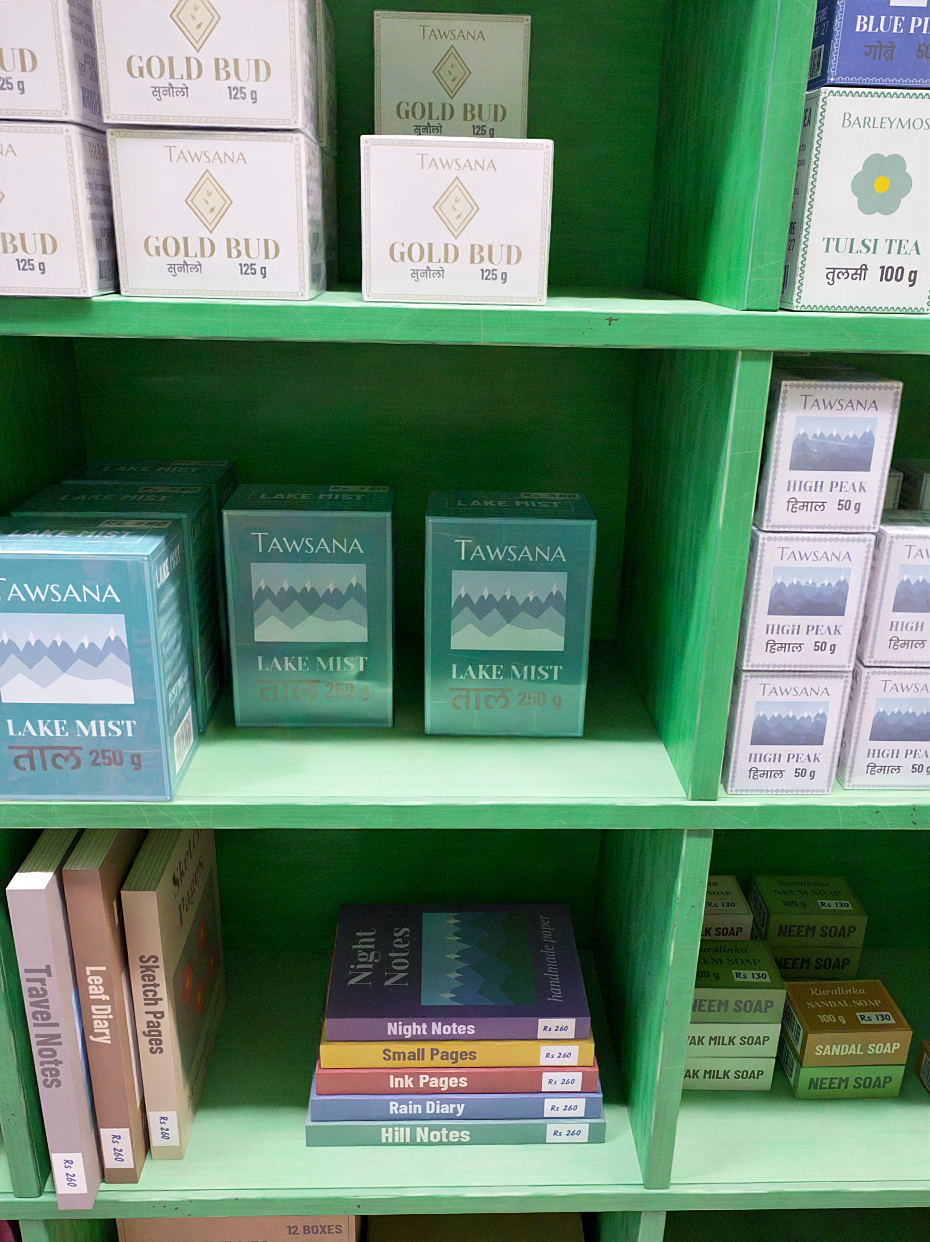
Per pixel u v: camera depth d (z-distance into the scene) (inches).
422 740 26.94
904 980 37.25
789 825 24.54
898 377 31.28
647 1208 28.91
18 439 26.13
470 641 26.18
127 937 26.56
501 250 20.05
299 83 18.86
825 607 22.92
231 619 26.21
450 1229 35.92
